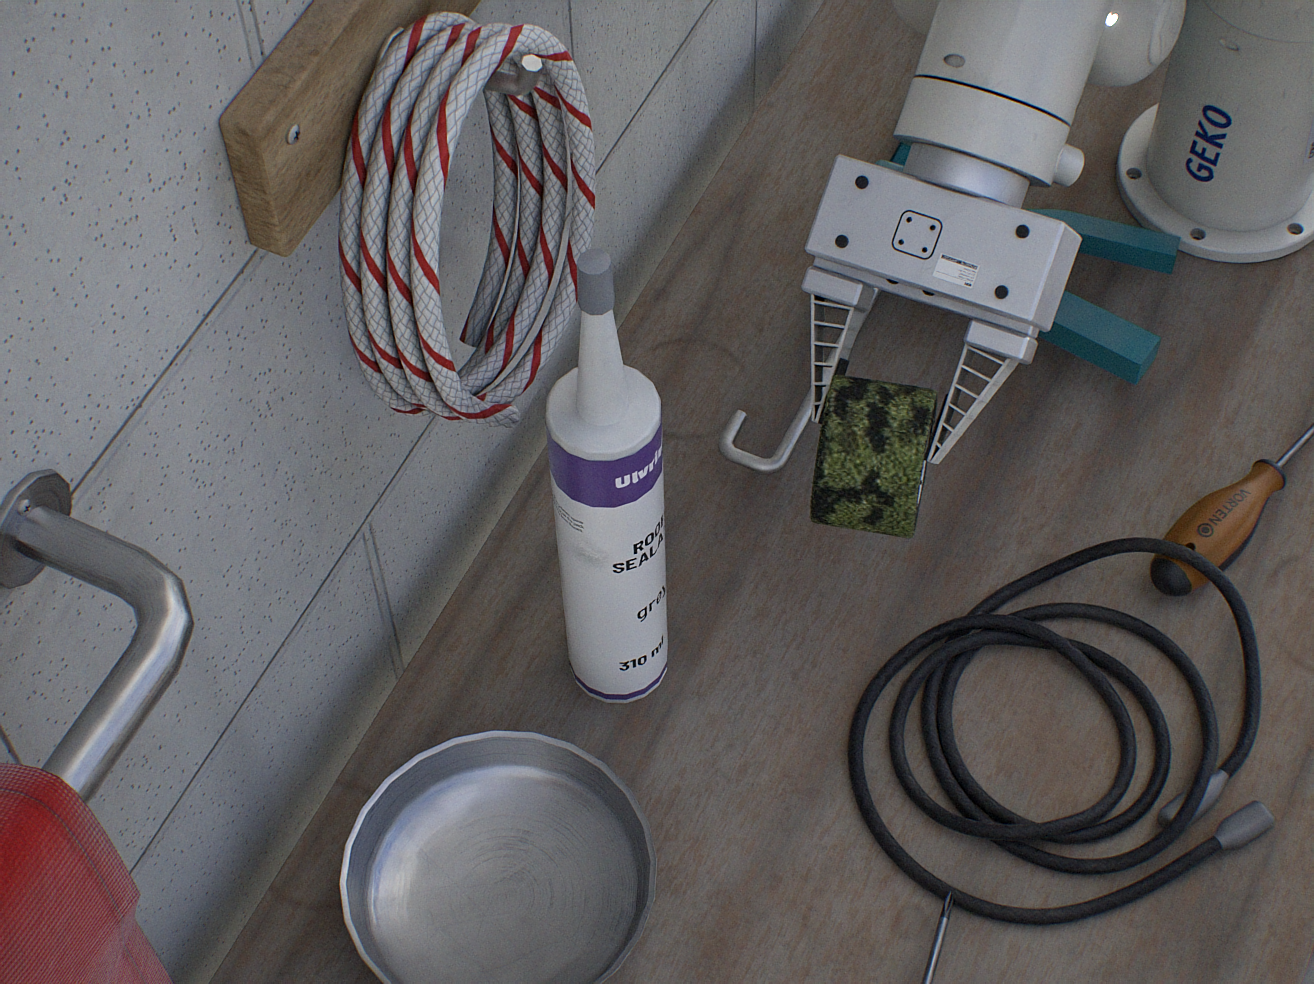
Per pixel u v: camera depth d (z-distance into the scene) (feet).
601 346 2.861
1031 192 4.144
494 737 3.383
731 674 3.572
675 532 3.729
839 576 3.673
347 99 2.721
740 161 4.203
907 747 3.491
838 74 4.328
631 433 2.979
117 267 2.480
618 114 3.822
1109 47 3.334
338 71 2.672
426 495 3.633
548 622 3.634
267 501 3.072
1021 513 3.737
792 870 3.376
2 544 2.443
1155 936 3.304
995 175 3.204
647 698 3.550
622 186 3.979
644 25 3.780
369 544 3.479
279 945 3.323
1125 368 3.788
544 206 3.170
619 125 3.847
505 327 3.276
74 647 2.709
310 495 3.200
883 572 3.676
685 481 3.788
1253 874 3.357
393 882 3.335
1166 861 3.372
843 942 3.308
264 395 2.942
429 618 3.864
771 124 4.256
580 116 2.976
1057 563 3.632
